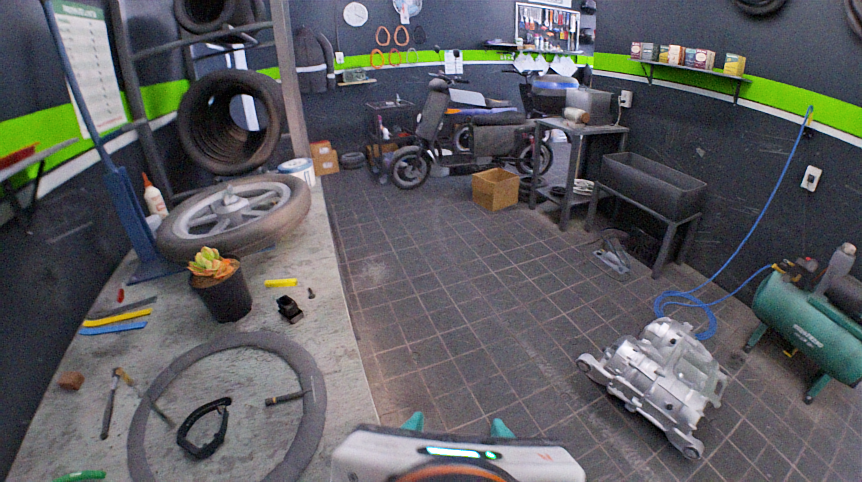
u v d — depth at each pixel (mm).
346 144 3893
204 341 470
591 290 1817
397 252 2237
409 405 1248
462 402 1256
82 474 218
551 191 2461
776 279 1138
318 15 3013
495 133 2864
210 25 831
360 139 3933
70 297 454
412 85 3847
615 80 2155
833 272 868
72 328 438
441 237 2389
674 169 1908
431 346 1526
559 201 2407
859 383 878
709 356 1084
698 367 1003
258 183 856
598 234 2355
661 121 1901
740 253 1561
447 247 2272
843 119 834
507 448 138
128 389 362
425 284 1934
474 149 2923
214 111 1191
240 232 590
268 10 2770
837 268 844
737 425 962
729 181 1548
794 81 1016
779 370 1124
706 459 883
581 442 1055
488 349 1497
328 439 344
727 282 1674
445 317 1693
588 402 1204
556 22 4092
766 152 1283
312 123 3597
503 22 3837
